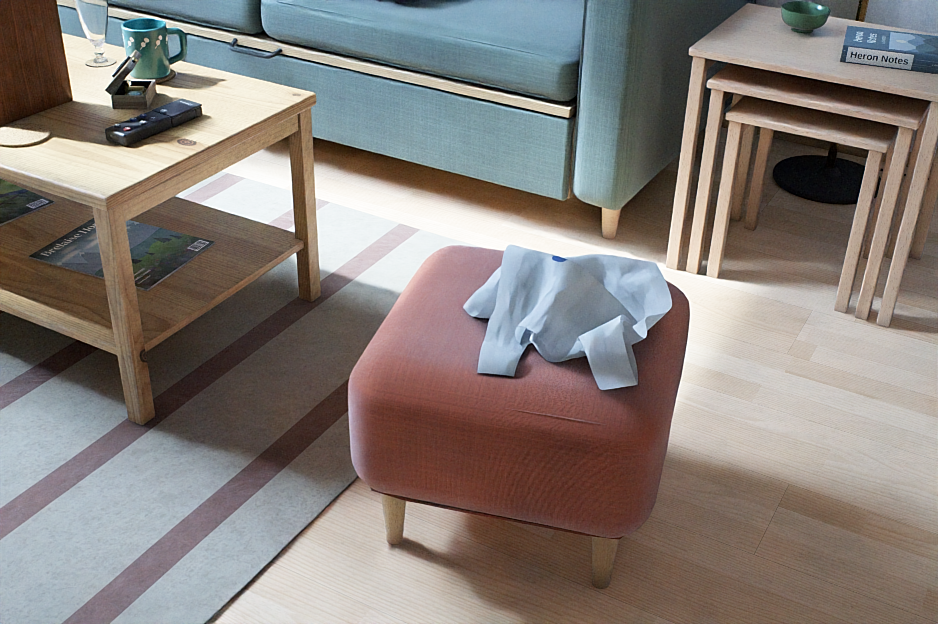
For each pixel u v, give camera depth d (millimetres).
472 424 1488
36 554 1666
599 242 2578
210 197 2717
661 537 1740
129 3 2908
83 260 2135
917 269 2504
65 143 1871
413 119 2626
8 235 2224
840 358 2186
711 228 2653
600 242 2578
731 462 1903
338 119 2738
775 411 2031
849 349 2215
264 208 2670
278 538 1708
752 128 2564
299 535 1724
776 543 1735
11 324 2207
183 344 2161
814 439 1963
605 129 2385
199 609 1582
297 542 1711
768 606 1622
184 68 2199
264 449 1894
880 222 2200
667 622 1591
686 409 2030
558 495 1507
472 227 2627
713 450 1929
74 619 1561
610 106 2353
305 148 2134
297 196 2189
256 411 1982
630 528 1525
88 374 2066
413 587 1637
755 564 1695
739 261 2516
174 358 2118
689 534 1748
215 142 1891
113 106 2003
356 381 1538
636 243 2578
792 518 1785
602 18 2273
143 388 1910
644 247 2562
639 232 2626
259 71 2794
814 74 2120
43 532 1706
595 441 1451
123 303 1809
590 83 2351
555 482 1497
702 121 2799
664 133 2541
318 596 1617
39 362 2095
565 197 2521
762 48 2226
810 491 1843
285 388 2042
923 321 2313
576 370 1516
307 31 2657
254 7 2722
